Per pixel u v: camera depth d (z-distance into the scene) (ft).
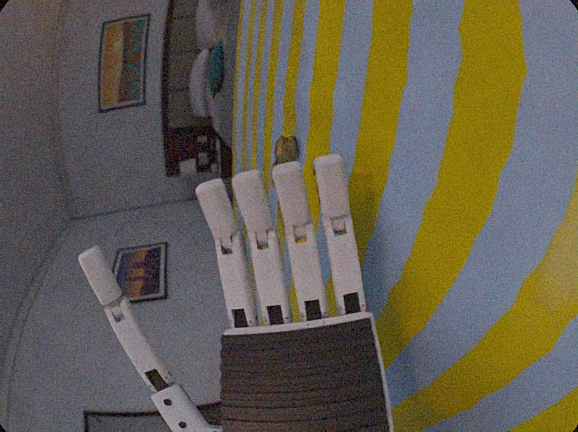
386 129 0.399
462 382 0.263
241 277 0.386
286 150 0.709
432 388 0.328
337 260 0.369
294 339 0.309
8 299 2.414
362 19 0.365
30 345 2.354
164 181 9.329
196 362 3.744
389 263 0.452
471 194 0.267
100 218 8.136
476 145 0.241
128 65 6.236
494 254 0.235
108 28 4.879
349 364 0.272
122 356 3.381
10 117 2.573
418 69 0.296
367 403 0.224
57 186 6.260
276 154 0.722
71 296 4.263
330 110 0.547
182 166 8.597
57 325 3.298
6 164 2.800
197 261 6.551
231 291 0.384
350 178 0.529
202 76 6.451
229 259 0.391
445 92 0.264
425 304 0.366
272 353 0.299
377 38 0.351
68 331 3.322
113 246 6.599
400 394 0.416
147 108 7.553
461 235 0.289
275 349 0.303
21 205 3.725
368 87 0.414
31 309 3.226
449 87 0.255
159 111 7.854
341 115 0.514
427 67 0.279
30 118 3.733
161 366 0.298
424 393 0.346
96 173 7.609
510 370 0.178
